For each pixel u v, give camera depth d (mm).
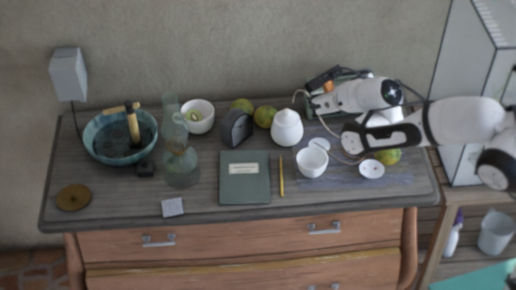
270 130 2085
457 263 2416
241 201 1873
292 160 1993
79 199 1907
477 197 1986
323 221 1989
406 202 1882
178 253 2028
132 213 1872
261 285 2078
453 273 2387
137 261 2051
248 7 1932
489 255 2435
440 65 2033
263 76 2144
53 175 1982
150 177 1964
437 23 2027
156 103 2203
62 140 2083
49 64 2042
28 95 2135
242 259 2051
